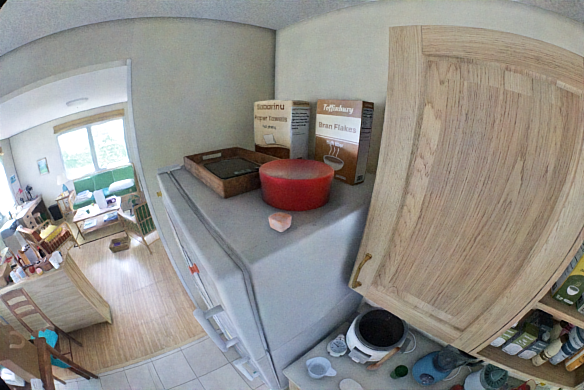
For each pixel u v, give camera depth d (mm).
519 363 179
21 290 435
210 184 578
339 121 601
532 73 135
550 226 171
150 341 1238
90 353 819
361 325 805
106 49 438
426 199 363
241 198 534
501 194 244
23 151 1730
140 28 489
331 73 777
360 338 647
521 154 200
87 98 1681
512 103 187
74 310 941
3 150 1116
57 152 2499
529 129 177
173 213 472
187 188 588
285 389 1040
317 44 765
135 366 934
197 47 704
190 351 1260
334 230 447
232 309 319
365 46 618
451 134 290
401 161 381
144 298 1694
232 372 1145
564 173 141
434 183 342
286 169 509
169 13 512
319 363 670
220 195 541
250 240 371
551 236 168
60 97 1088
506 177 231
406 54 291
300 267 411
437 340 674
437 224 355
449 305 355
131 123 659
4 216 1108
